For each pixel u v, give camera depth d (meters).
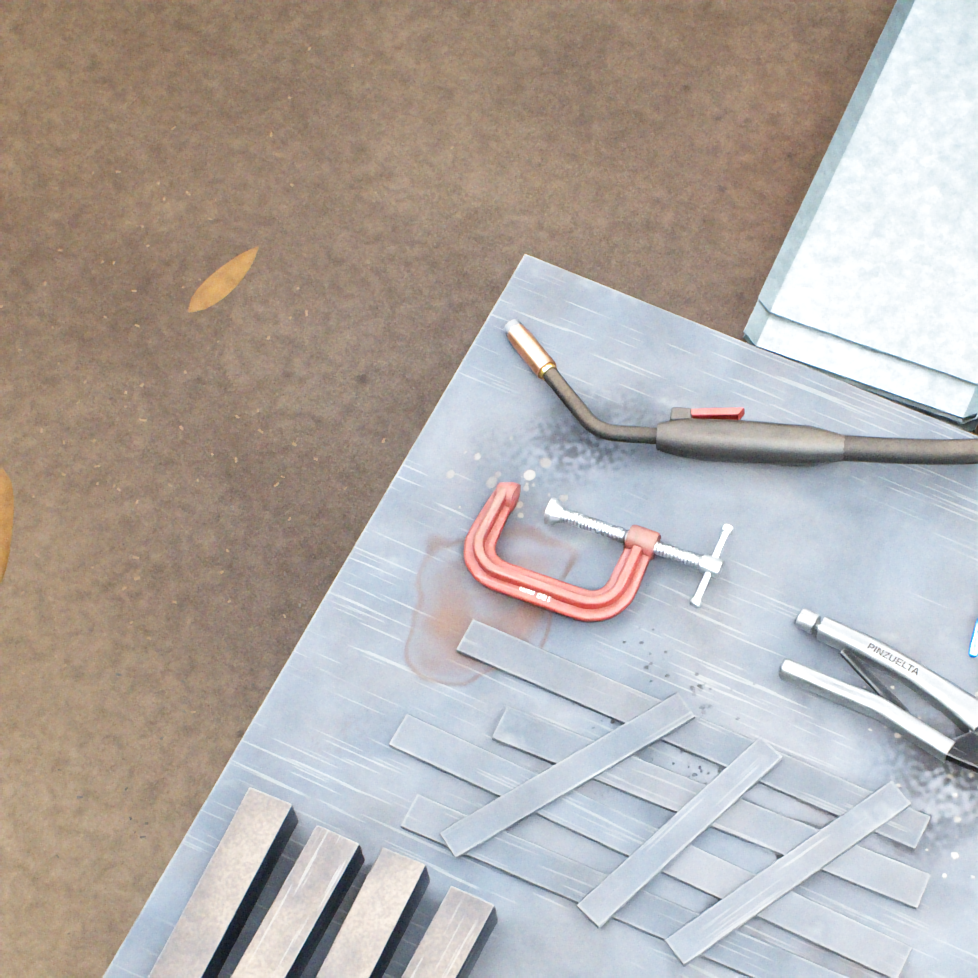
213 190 3.402
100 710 3.125
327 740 2.212
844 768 2.196
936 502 2.290
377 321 3.324
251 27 3.500
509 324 2.345
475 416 2.329
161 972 2.096
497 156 3.416
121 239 3.376
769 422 2.290
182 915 2.115
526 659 2.233
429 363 3.299
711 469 2.305
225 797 2.194
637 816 2.182
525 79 3.461
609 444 2.316
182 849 2.177
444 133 3.431
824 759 2.199
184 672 3.142
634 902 2.148
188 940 2.106
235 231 3.378
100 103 3.457
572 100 3.448
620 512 2.290
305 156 3.420
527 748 2.201
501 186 3.398
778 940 2.139
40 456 3.257
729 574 2.266
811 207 3.310
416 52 3.480
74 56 3.486
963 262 3.286
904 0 3.424
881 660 2.210
